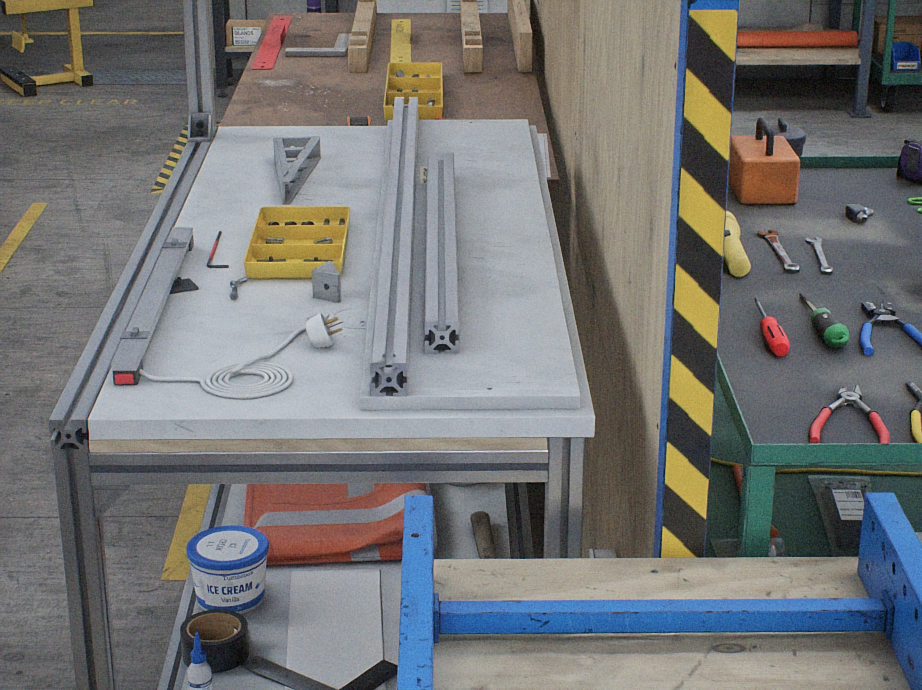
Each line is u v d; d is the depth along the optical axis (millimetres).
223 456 1853
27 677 2976
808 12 6945
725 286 2317
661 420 1827
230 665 2538
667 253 1779
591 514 2695
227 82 6773
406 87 3683
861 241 2491
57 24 8047
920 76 6418
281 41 4094
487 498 3049
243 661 2555
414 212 2421
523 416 1841
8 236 5181
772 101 6705
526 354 1959
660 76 1829
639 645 1678
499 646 1676
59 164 5894
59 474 1858
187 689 2493
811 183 2757
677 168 1694
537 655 1661
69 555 1897
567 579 1796
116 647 3065
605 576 1802
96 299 4686
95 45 7629
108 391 1902
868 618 1669
